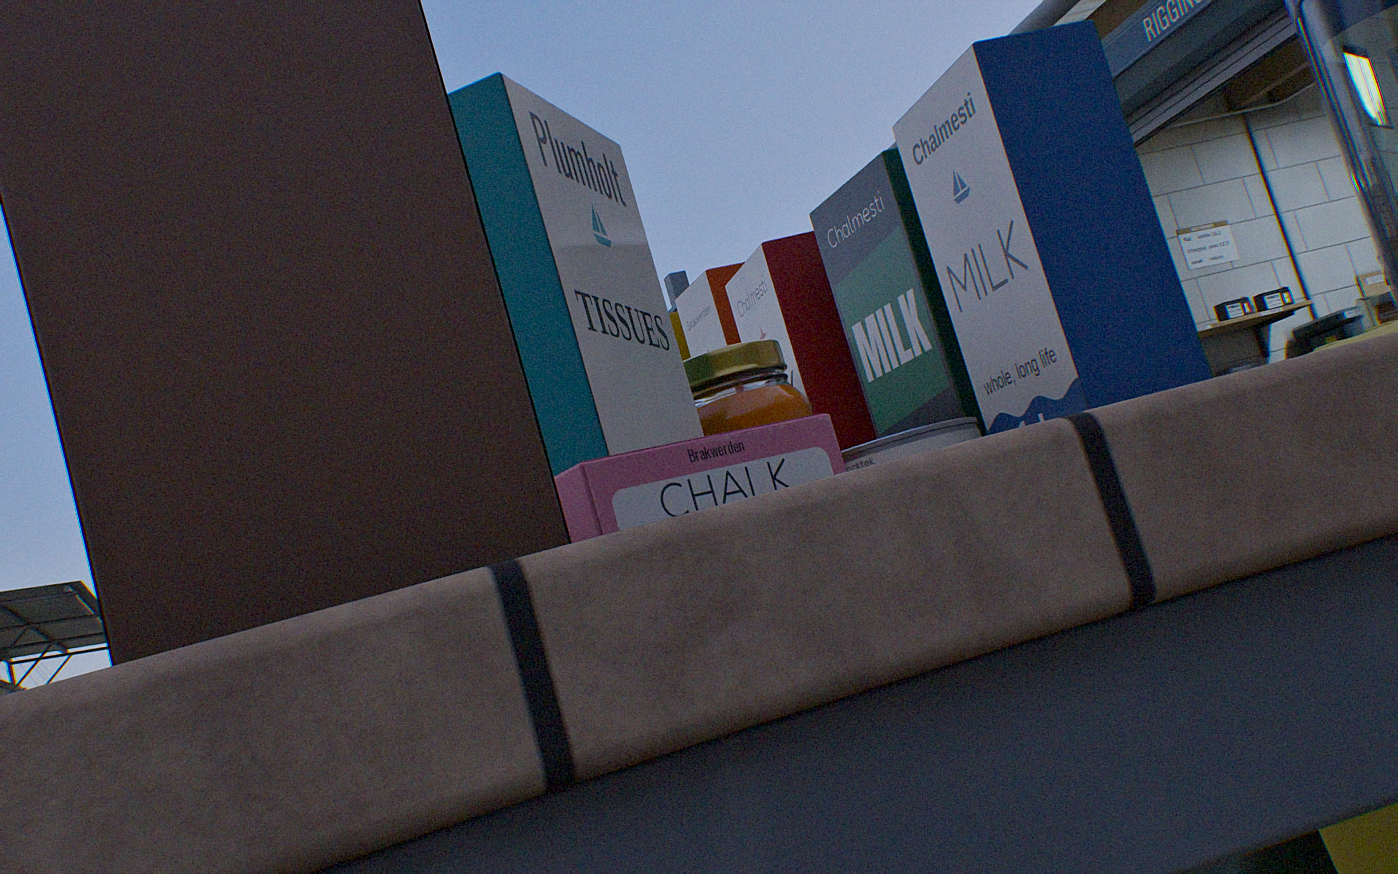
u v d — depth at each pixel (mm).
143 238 216
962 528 207
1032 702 221
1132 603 214
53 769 168
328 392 216
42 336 211
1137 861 220
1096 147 661
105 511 208
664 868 200
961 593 205
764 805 206
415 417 217
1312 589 239
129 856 169
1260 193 7562
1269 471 223
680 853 201
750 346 677
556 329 527
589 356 531
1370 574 242
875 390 834
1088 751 222
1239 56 5420
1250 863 1650
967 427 704
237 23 224
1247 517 220
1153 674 227
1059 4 5659
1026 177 649
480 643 184
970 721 217
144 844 169
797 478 427
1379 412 231
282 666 177
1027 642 223
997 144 654
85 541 209
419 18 228
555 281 528
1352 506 226
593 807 199
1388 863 1443
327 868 188
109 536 208
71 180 216
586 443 522
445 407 218
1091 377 636
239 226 218
